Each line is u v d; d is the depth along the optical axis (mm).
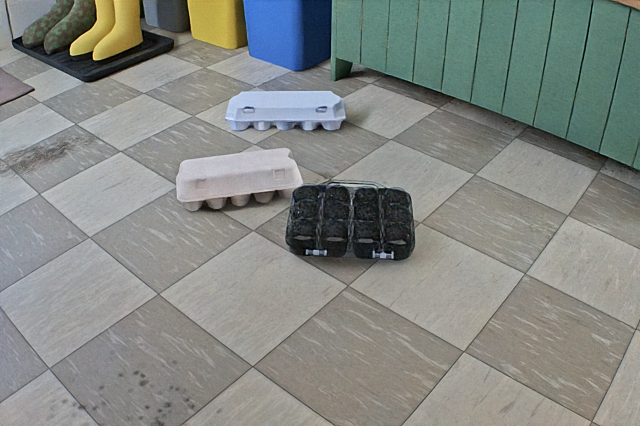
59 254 1049
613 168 1317
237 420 778
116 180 1251
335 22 1559
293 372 848
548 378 830
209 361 861
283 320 931
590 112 1194
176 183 1169
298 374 845
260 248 1073
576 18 1115
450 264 1041
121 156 1333
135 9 1788
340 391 821
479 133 1432
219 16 1815
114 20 1837
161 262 1038
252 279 1007
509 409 789
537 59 1224
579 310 943
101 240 1085
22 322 906
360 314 943
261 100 1423
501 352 875
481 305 958
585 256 1057
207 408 792
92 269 1019
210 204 1154
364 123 1461
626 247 1077
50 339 880
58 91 1643
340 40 1577
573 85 1193
